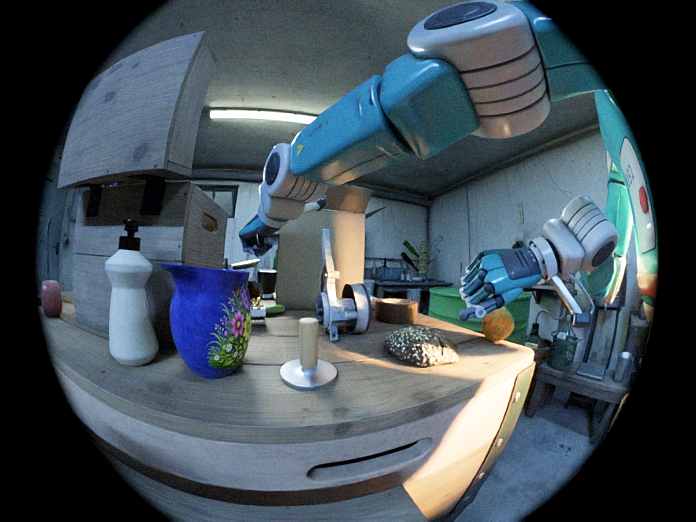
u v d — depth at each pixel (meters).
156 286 0.213
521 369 0.219
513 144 1.472
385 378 0.218
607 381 0.344
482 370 0.213
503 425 0.209
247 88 1.121
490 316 0.303
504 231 1.892
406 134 0.102
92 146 0.105
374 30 0.700
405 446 0.244
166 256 0.220
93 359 0.102
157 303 0.212
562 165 1.123
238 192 2.484
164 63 0.114
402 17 0.585
